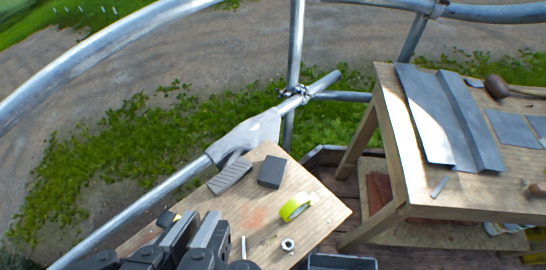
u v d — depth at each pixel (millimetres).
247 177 700
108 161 5033
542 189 400
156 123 5341
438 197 490
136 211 713
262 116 808
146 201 719
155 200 732
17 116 302
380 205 1070
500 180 477
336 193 1372
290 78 815
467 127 538
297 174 682
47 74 299
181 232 102
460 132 557
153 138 5086
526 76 4584
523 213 430
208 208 672
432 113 567
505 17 465
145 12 331
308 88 819
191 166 754
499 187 470
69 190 4755
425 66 5182
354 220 1283
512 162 492
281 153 723
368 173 1165
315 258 1024
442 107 604
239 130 780
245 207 657
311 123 4738
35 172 5323
